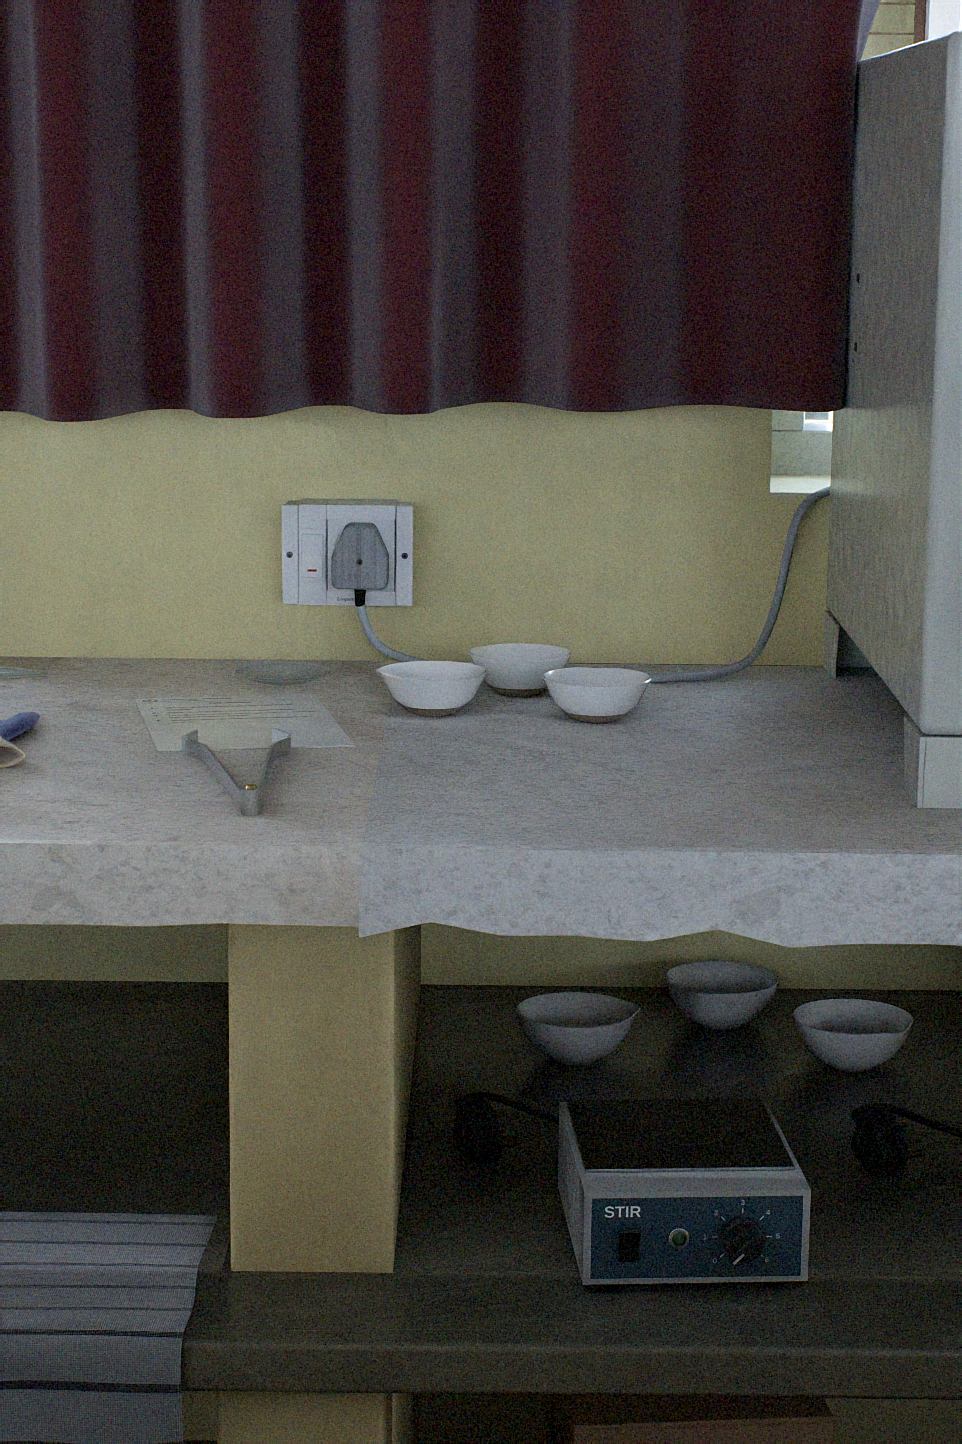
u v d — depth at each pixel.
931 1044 2.361
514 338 2.359
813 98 2.231
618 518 2.436
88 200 2.246
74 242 2.244
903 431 1.978
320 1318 1.783
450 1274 1.856
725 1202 1.817
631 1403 2.306
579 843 1.790
